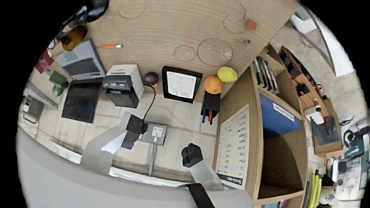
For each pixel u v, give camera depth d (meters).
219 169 0.418
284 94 0.437
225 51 0.233
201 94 0.477
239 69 0.288
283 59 0.543
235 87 0.394
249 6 0.069
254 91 0.265
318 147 0.757
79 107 0.312
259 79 0.343
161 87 0.456
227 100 0.463
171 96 0.526
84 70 0.244
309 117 0.611
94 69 0.263
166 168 0.483
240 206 0.077
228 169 0.348
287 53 0.430
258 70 0.353
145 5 0.083
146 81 0.349
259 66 0.387
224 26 0.151
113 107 0.473
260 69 0.382
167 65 0.320
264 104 0.284
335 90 0.366
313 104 0.518
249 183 0.232
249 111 0.286
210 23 0.150
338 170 0.758
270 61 0.397
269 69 0.386
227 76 0.266
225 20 0.132
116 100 0.481
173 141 0.510
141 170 0.457
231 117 0.396
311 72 0.489
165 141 0.503
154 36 0.195
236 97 0.378
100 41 0.153
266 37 0.139
